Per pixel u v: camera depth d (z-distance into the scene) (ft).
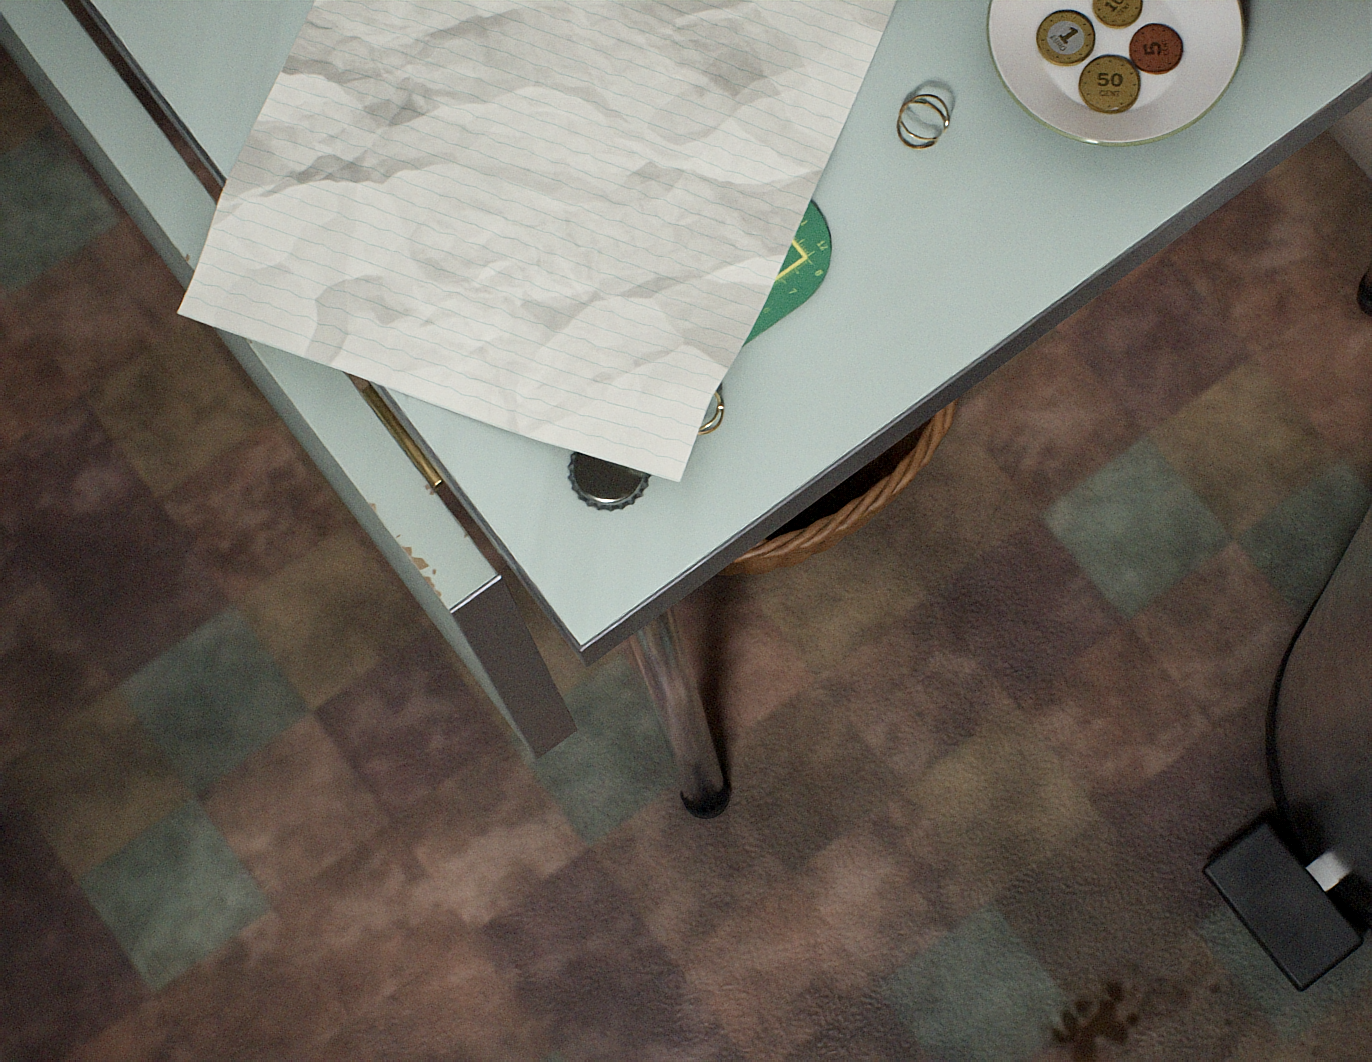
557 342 3.525
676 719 4.952
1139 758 5.846
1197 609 5.932
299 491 6.048
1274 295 6.124
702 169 3.585
